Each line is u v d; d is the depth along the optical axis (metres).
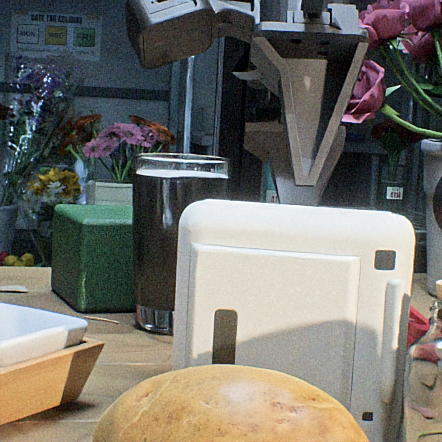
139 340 0.811
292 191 0.642
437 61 1.166
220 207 0.549
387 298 0.531
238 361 0.539
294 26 0.574
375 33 1.068
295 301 0.533
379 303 0.532
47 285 1.007
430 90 1.135
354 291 0.531
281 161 0.654
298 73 0.593
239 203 0.556
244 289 0.536
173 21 0.629
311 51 0.589
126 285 0.902
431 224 1.056
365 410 0.536
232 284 0.537
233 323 0.538
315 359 0.533
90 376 0.700
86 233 0.886
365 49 0.580
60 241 0.949
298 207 0.552
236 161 2.660
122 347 0.785
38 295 0.956
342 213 0.546
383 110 0.972
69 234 0.919
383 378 0.533
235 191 2.666
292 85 0.591
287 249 0.536
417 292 1.085
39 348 0.591
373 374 0.534
